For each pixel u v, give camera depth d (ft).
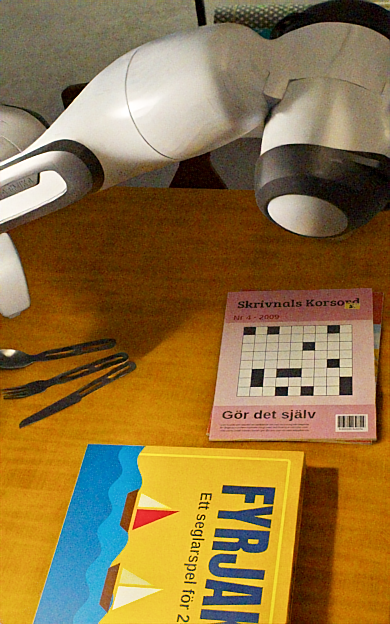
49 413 4.554
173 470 4.039
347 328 4.683
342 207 2.729
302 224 2.799
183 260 5.252
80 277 5.257
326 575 3.761
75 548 3.820
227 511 3.856
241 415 4.369
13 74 12.398
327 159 2.694
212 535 3.784
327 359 4.551
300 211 2.757
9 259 3.936
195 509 3.883
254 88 2.799
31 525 4.109
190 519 3.851
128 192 5.774
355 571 3.758
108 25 13.059
